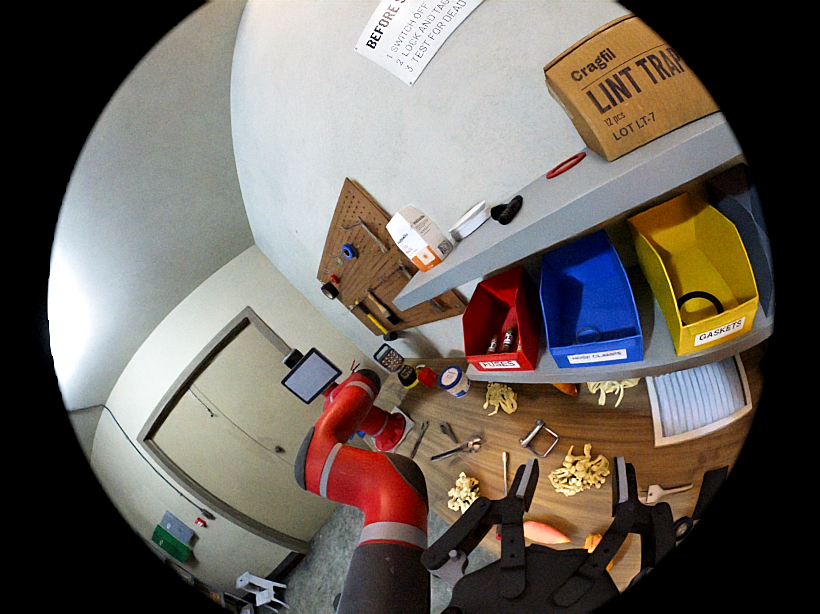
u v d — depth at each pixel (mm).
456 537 61
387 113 323
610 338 220
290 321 1719
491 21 105
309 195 668
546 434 361
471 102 241
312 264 1131
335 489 199
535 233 154
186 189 606
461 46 164
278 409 1502
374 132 371
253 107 434
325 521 1254
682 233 136
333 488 199
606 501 141
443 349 951
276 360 1637
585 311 296
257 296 1591
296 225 899
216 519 593
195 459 834
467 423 573
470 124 273
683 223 127
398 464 243
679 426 110
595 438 261
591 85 62
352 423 377
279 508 1089
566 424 341
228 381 1313
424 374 877
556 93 108
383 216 527
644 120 50
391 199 497
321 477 206
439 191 410
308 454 235
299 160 553
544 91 167
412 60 212
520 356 303
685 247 141
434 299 670
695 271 116
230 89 377
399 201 488
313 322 1846
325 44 211
